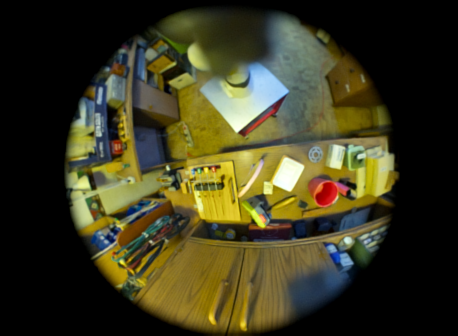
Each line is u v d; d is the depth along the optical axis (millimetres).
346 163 331
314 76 785
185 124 1213
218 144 1177
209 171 494
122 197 765
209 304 162
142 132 1040
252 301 162
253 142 1093
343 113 796
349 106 742
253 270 251
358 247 215
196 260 306
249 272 246
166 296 170
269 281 206
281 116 975
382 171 249
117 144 562
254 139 1084
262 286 197
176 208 650
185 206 626
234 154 473
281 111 963
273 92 508
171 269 264
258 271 244
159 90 845
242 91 489
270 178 460
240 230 552
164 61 640
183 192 552
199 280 231
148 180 1094
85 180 399
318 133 920
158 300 153
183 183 542
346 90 542
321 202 359
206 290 200
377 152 272
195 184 504
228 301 169
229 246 363
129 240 333
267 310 134
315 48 677
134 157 595
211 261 301
